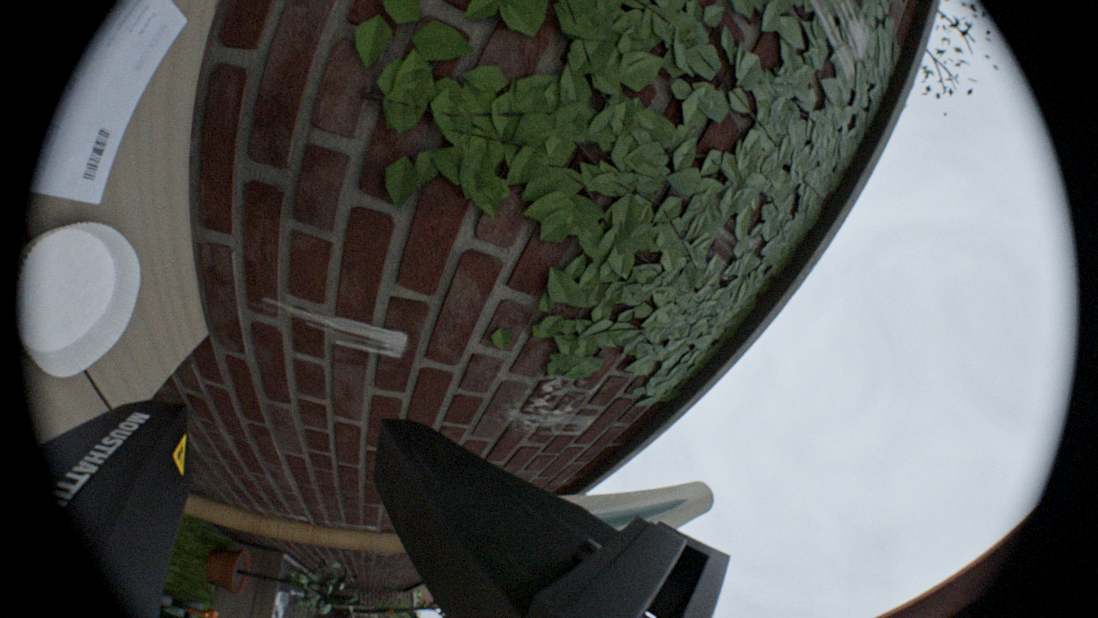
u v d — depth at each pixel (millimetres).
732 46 239
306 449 488
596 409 628
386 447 69
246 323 298
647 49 235
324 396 409
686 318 507
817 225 463
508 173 295
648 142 302
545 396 543
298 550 1057
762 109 297
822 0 191
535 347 459
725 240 432
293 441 460
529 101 250
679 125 294
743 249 444
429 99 226
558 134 276
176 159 107
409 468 57
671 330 514
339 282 312
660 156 315
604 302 430
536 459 707
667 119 295
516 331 429
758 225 420
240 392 356
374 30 171
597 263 386
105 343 67
